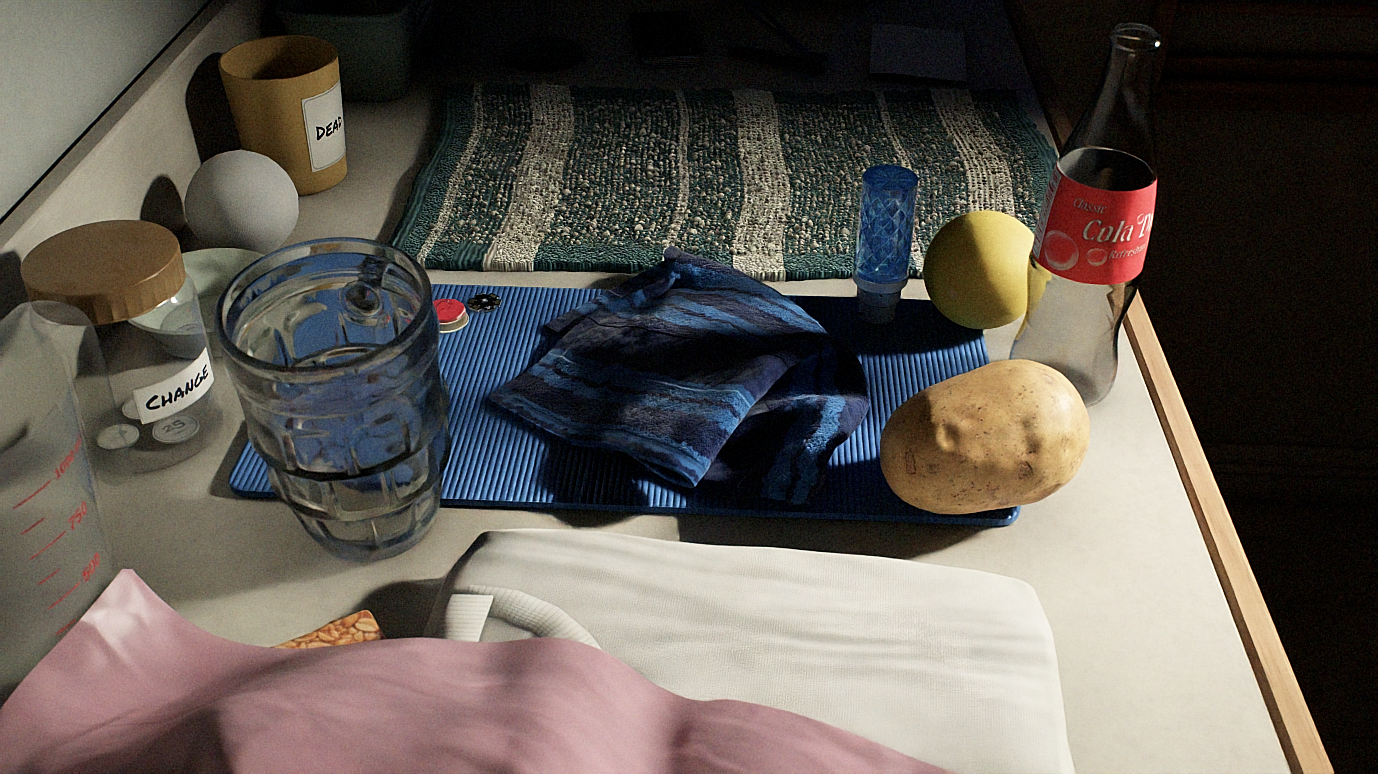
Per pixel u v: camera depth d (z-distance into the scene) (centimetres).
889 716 53.9
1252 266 186.6
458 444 71.9
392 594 63.5
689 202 93.9
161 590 63.6
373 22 102.8
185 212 85.3
